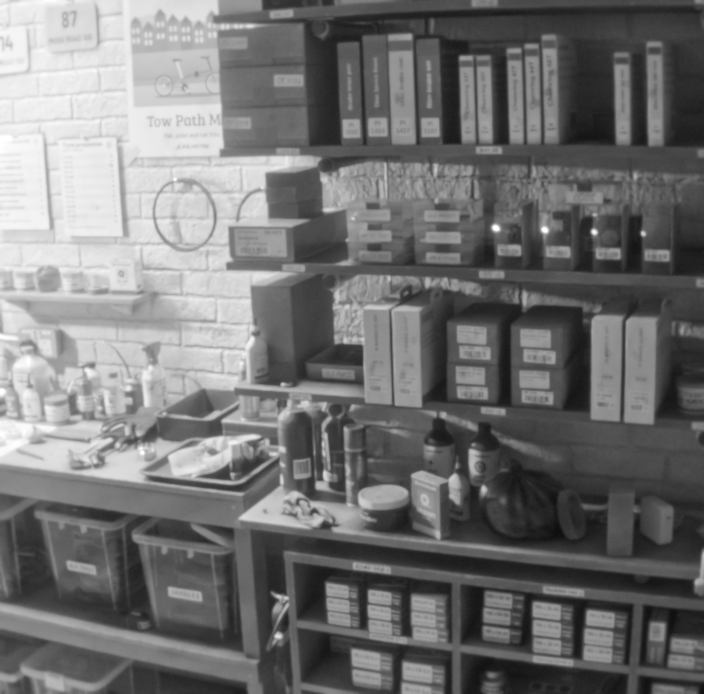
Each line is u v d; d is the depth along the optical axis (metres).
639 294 2.445
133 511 2.783
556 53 2.063
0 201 3.474
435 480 2.375
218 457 2.773
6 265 3.537
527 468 2.643
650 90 2.008
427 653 2.498
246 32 2.278
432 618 2.407
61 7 3.232
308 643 2.622
